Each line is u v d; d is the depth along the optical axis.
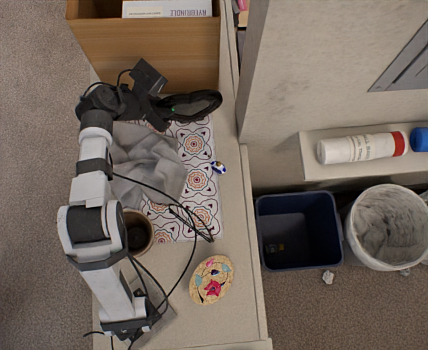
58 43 2.144
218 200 1.015
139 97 0.830
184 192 1.019
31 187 1.945
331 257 1.626
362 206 1.933
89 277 0.631
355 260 1.695
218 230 0.996
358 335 1.810
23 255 1.864
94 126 0.696
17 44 2.139
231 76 1.105
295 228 1.920
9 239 1.880
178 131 1.060
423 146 0.947
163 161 0.997
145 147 1.037
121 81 1.012
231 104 1.084
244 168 1.039
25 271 1.846
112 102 0.753
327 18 0.554
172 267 0.972
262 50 0.620
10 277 1.836
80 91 2.077
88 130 0.690
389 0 0.525
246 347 1.024
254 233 0.997
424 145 0.946
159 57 0.907
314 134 1.003
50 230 1.896
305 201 1.711
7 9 2.193
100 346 0.924
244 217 1.007
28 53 2.126
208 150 1.048
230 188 1.025
